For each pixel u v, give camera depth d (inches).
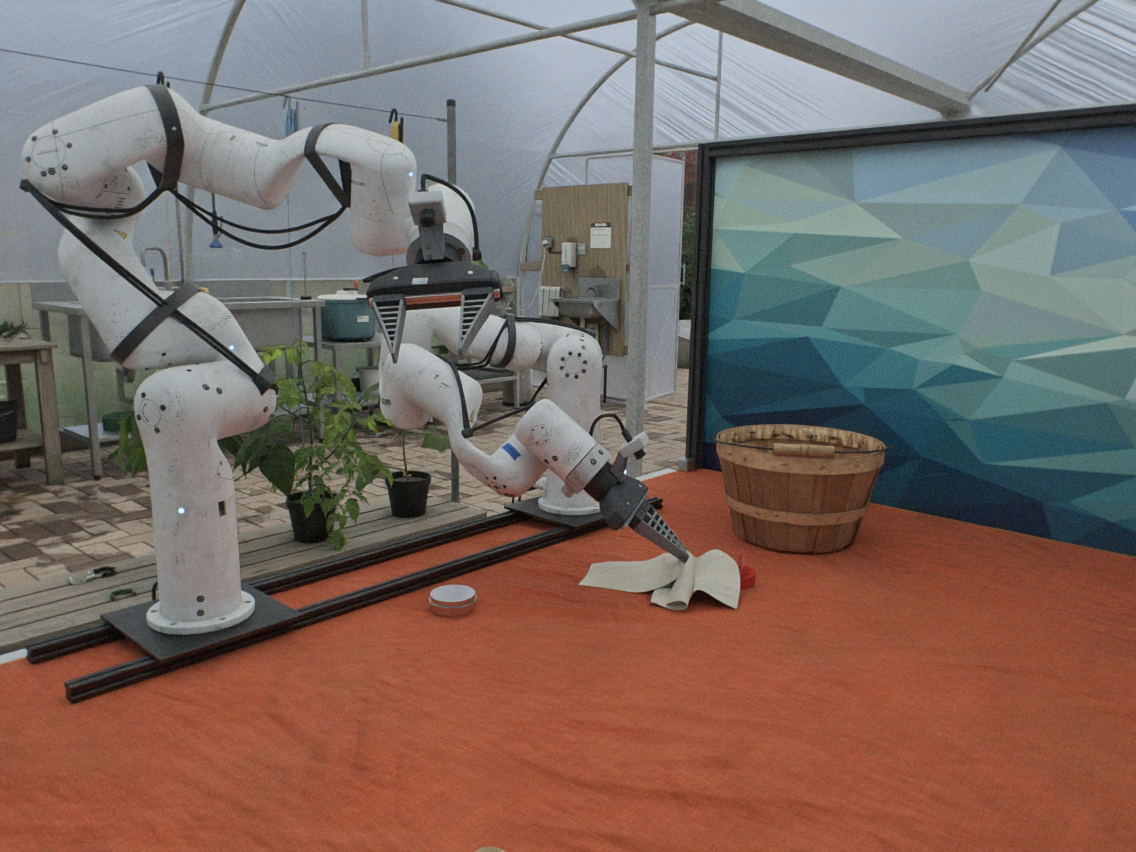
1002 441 61.52
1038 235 58.28
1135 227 54.53
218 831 28.63
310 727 35.00
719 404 77.17
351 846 27.99
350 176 42.09
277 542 87.98
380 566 53.20
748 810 30.11
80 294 40.65
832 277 68.49
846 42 153.63
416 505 96.70
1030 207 58.38
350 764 32.49
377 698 37.36
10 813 29.40
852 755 33.55
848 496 54.90
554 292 286.93
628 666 40.61
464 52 141.65
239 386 41.97
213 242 204.36
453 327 59.36
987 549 57.94
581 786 31.34
